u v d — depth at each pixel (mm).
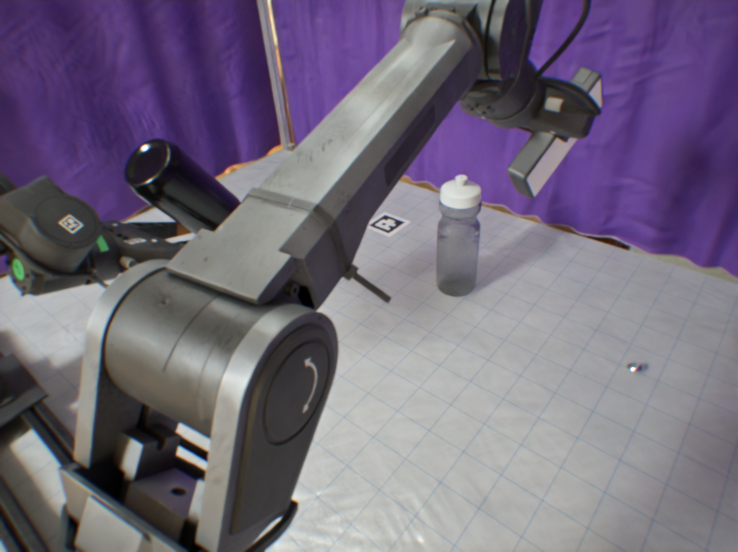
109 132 1110
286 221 206
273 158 1444
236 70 1290
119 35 1053
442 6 313
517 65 356
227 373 164
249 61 1312
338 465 637
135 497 201
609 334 795
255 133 1403
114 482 214
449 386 729
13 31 912
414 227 1091
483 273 943
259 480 178
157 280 198
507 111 426
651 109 848
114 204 1164
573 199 1016
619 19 803
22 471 657
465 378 740
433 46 292
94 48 1033
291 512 208
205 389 168
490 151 1076
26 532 558
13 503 588
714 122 793
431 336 815
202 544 173
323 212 208
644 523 556
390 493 602
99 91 1068
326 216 209
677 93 808
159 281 198
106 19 1027
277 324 171
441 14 296
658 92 828
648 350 762
